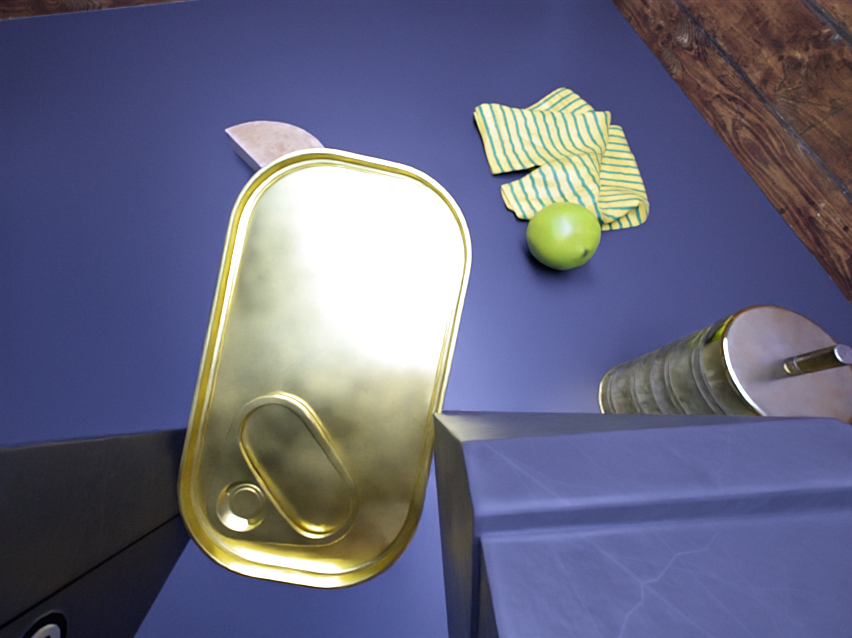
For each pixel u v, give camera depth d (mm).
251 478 86
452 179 423
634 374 294
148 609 73
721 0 440
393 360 89
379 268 88
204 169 401
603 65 519
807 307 397
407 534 88
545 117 441
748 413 202
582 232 331
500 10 547
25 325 325
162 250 362
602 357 357
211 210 383
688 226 425
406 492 89
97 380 313
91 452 63
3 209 364
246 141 382
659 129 480
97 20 473
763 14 407
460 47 509
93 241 359
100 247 358
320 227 87
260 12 503
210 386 87
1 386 305
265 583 270
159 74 447
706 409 227
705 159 467
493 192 421
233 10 500
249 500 87
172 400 312
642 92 505
